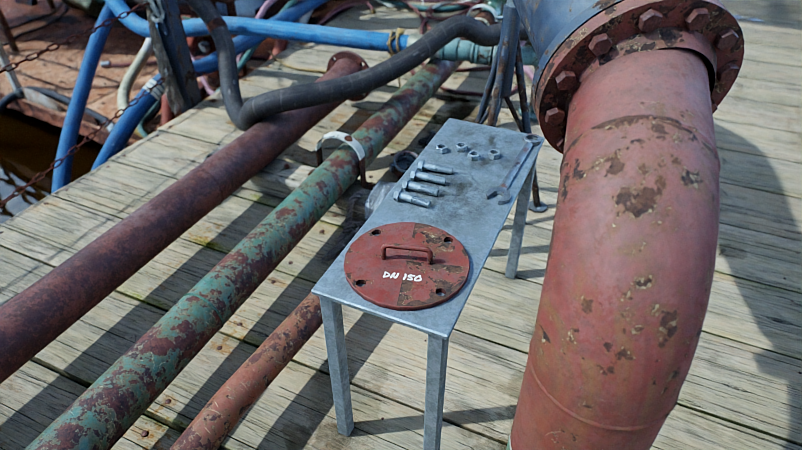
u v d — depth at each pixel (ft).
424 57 7.952
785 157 8.333
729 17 2.782
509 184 4.593
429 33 7.964
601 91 2.725
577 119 2.780
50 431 3.997
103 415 4.151
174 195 6.199
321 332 5.713
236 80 9.174
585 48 2.836
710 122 2.607
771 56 11.410
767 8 13.852
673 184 2.291
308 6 12.525
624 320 2.267
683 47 2.809
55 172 11.022
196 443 4.104
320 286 3.697
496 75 6.044
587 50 2.845
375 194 7.072
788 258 6.565
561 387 2.523
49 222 7.192
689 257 2.242
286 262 6.564
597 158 2.465
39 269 6.492
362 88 7.724
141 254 5.746
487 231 4.142
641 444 2.618
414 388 5.175
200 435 4.149
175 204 6.139
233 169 6.810
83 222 7.187
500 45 5.953
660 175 2.306
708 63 3.110
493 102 6.149
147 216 5.903
